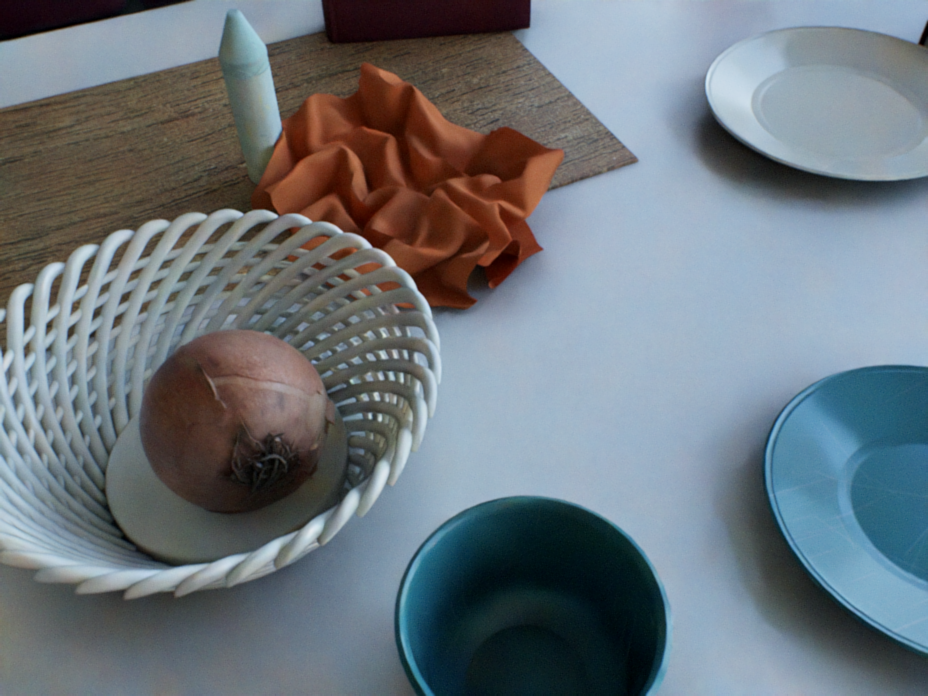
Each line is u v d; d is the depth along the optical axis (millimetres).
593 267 500
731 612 364
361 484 331
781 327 467
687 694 343
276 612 368
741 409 432
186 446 338
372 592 373
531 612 354
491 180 499
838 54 619
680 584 372
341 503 316
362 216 523
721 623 361
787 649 354
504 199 500
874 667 349
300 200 522
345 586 375
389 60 642
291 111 602
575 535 329
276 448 344
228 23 480
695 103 602
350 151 529
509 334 467
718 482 405
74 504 380
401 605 298
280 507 387
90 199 544
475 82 621
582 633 347
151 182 554
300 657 355
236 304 439
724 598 368
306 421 354
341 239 411
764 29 663
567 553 337
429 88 617
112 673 353
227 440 337
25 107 610
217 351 346
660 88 615
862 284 486
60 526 357
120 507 389
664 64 635
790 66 616
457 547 326
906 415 416
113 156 572
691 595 369
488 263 470
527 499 325
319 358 436
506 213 495
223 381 339
